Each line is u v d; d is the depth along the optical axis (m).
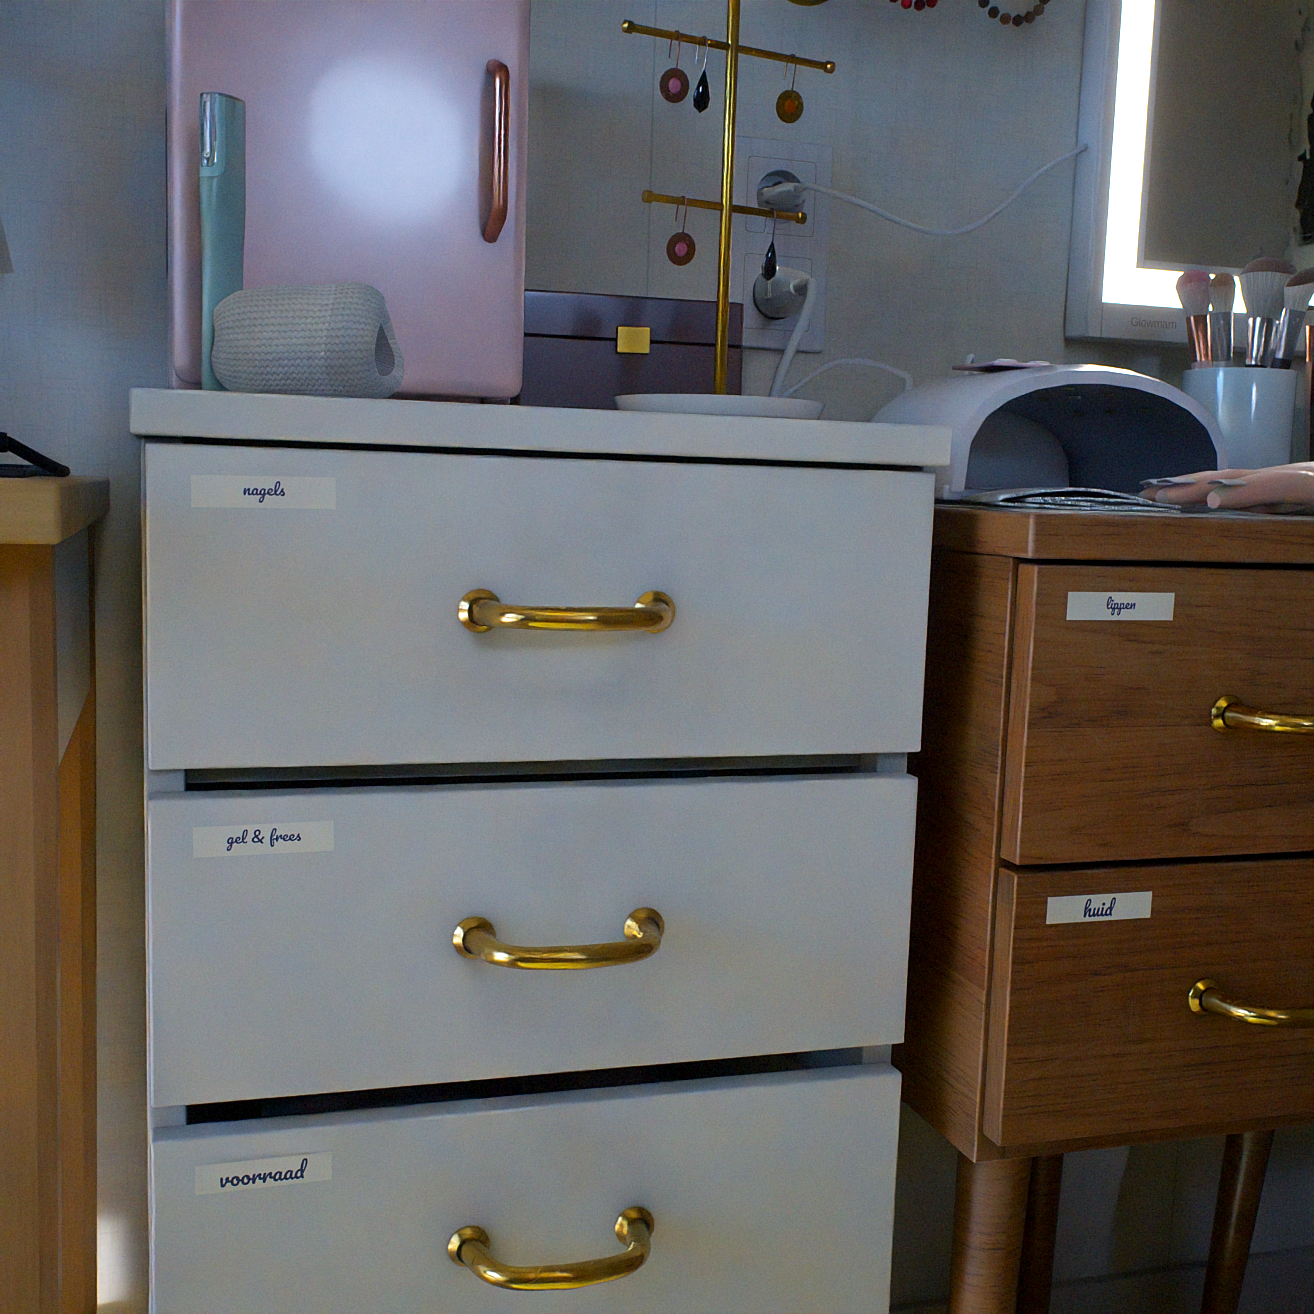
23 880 0.676
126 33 1.011
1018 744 0.767
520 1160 0.752
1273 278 1.144
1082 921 0.785
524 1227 0.758
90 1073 1.035
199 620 0.674
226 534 0.672
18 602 0.660
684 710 0.748
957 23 1.185
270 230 0.808
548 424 0.705
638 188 1.127
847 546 0.762
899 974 0.803
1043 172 1.191
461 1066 0.737
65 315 1.022
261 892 0.697
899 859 0.794
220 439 0.699
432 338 0.842
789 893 0.778
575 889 0.743
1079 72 1.221
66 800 1.001
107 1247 1.111
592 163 1.114
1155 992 0.805
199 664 0.676
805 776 0.783
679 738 0.749
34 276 1.013
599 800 0.740
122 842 1.077
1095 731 0.773
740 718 0.757
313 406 0.673
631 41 1.111
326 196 0.815
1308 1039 0.839
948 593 0.829
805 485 0.751
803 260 1.163
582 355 0.968
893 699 0.781
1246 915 0.816
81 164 1.013
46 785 0.679
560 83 1.100
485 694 0.717
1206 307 1.158
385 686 0.702
